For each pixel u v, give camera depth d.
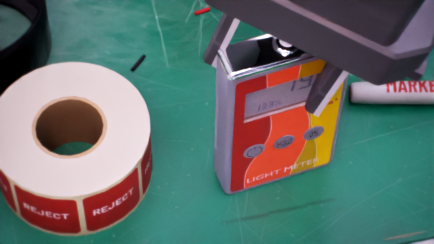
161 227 0.691
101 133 0.698
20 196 0.665
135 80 0.747
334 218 0.696
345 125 0.732
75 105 0.689
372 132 0.730
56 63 0.753
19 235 0.686
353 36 0.552
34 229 0.688
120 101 0.684
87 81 0.691
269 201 0.702
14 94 0.685
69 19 0.772
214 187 0.706
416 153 0.722
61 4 0.779
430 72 0.755
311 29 0.556
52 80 0.691
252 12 0.561
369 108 0.739
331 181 0.710
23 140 0.668
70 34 0.765
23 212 0.681
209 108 0.737
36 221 0.681
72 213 0.664
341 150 0.722
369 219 0.696
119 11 0.777
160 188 0.705
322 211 0.699
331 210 0.699
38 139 0.685
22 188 0.654
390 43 0.552
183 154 0.718
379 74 0.564
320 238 0.689
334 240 0.688
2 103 0.681
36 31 0.709
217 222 0.693
